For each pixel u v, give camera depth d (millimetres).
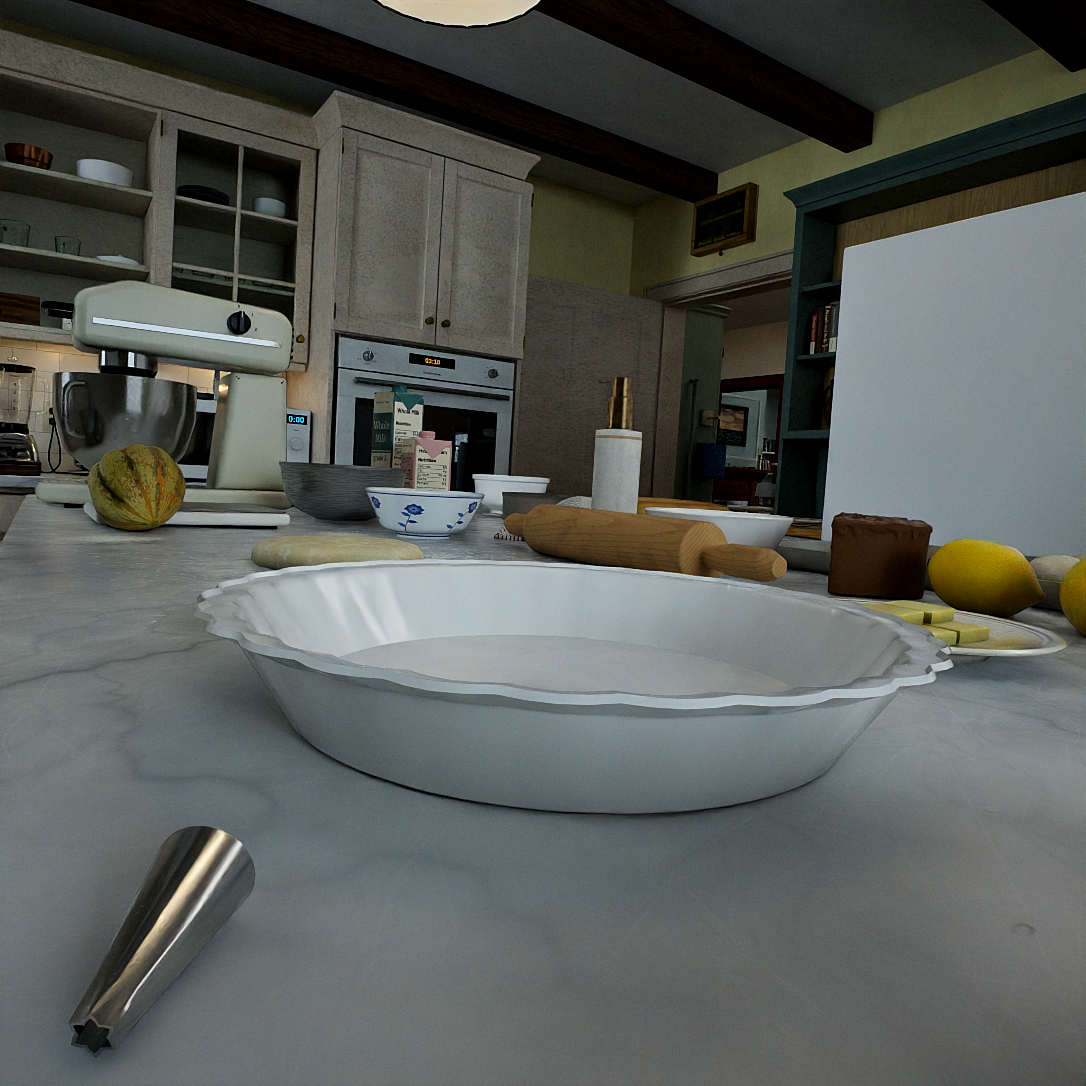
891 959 135
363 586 344
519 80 2964
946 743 261
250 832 169
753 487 10695
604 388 3945
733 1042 113
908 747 255
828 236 3124
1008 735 274
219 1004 114
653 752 174
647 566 666
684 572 628
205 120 2763
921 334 1140
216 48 2830
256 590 278
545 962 130
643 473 4109
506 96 3073
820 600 333
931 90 2823
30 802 175
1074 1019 120
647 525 673
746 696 164
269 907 141
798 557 834
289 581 305
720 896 154
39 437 2848
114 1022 100
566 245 4056
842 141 3023
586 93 3035
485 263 3119
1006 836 189
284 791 192
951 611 442
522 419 3733
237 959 125
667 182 3580
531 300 3700
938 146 2503
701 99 3024
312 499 1081
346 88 3099
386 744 188
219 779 197
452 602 371
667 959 132
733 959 133
